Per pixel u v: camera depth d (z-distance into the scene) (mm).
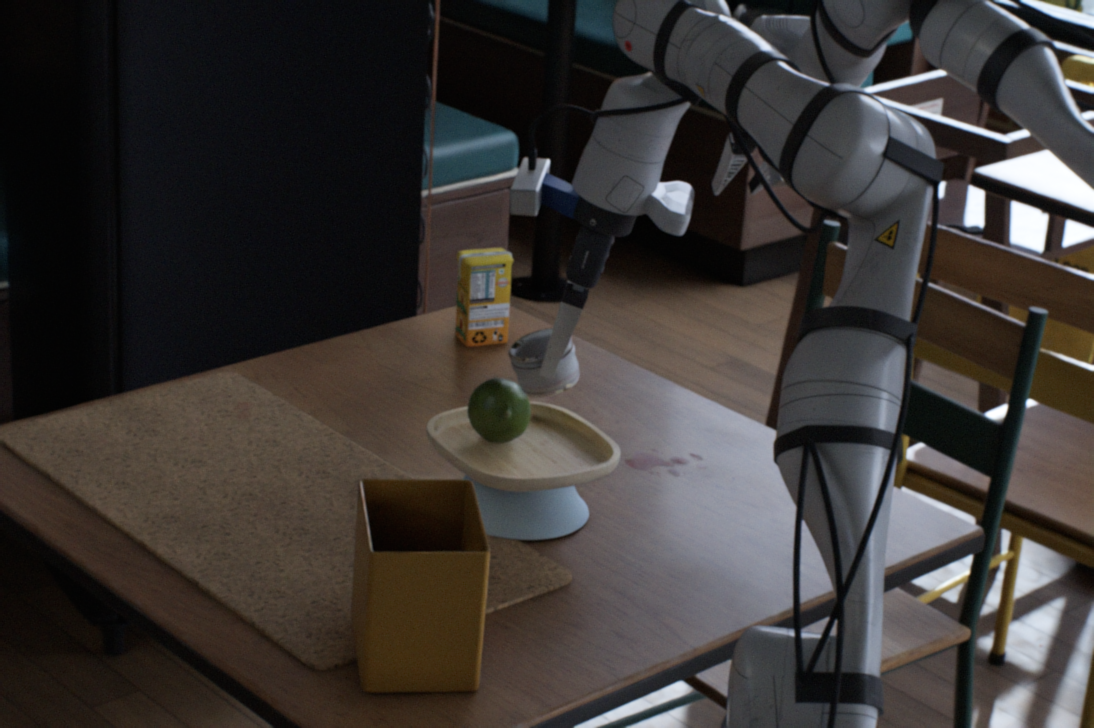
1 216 3763
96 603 3357
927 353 2991
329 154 3238
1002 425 2645
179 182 3157
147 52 3067
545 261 4867
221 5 3086
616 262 5111
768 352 4674
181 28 3074
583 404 2501
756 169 1987
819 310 1723
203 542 2142
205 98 3127
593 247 2083
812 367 1695
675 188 2109
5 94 3449
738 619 2076
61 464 2276
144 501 2212
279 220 3244
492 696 1926
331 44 3176
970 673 2738
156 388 2471
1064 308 2807
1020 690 3478
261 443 2350
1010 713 3414
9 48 3358
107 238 3143
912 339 1708
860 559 1592
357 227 3301
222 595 2050
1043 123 1859
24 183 3353
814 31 2012
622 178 2051
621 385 2556
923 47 1939
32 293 3391
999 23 1899
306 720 1874
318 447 2349
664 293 4950
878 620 1649
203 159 3159
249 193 3208
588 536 2210
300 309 3312
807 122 1748
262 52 3137
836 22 1990
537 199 2062
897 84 3910
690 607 2091
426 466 2332
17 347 3563
